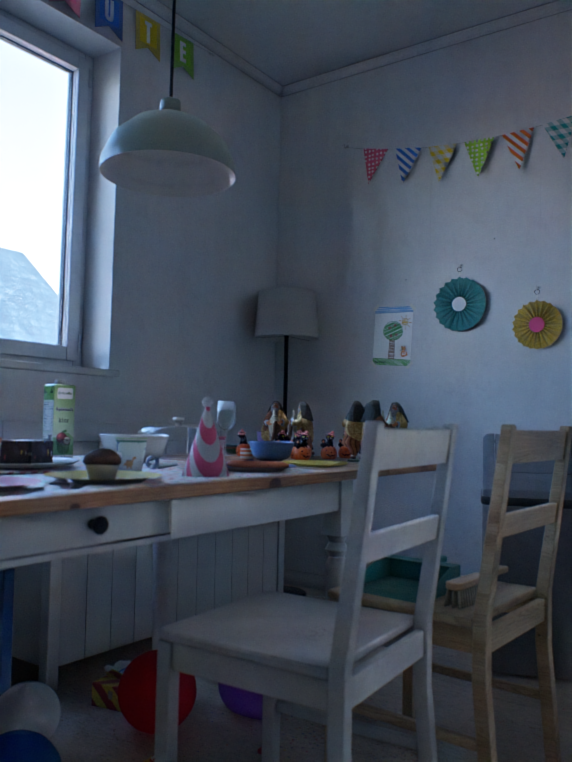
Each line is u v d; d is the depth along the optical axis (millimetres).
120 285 3046
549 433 1693
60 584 2265
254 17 3327
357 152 3736
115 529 1319
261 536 3155
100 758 1798
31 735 1492
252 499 1661
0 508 1040
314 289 3842
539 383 3115
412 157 3516
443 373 3380
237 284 3704
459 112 3413
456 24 3345
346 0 3175
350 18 3317
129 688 1896
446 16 3281
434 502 1513
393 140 3615
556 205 3118
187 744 1889
